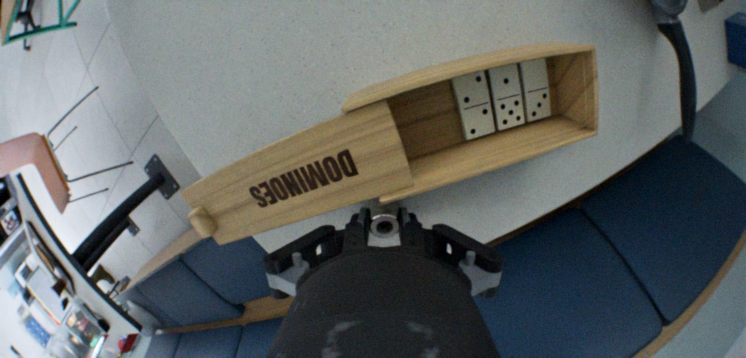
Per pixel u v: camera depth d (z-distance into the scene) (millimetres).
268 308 880
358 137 136
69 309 1946
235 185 149
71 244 1386
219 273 696
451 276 75
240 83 155
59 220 1192
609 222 446
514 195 211
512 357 379
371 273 66
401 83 124
